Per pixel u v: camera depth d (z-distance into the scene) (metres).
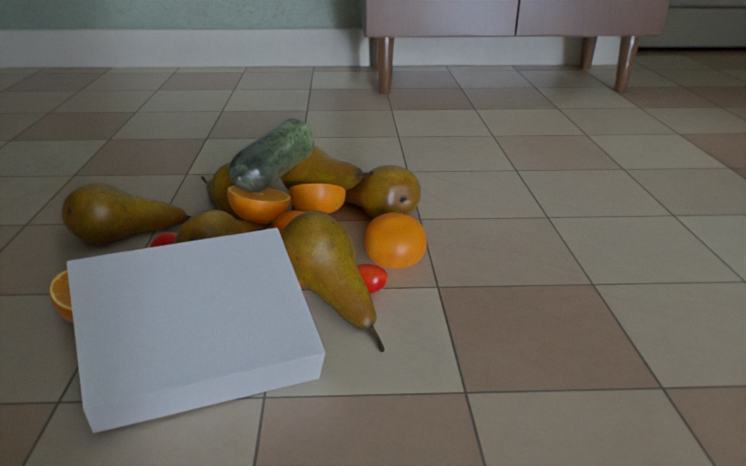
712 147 1.062
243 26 1.546
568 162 0.998
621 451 0.469
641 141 1.088
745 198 0.877
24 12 1.512
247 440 0.478
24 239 0.764
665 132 1.131
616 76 1.365
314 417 0.500
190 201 0.863
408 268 0.705
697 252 0.740
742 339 0.591
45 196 0.876
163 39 1.538
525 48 1.581
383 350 0.570
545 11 1.248
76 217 0.708
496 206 0.851
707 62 1.639
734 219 0.818
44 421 0.495
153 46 1.545
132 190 0.896
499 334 0.597
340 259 0.606
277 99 1.316
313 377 0.536
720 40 1.736
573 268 0.706
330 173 0.802
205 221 0.639
